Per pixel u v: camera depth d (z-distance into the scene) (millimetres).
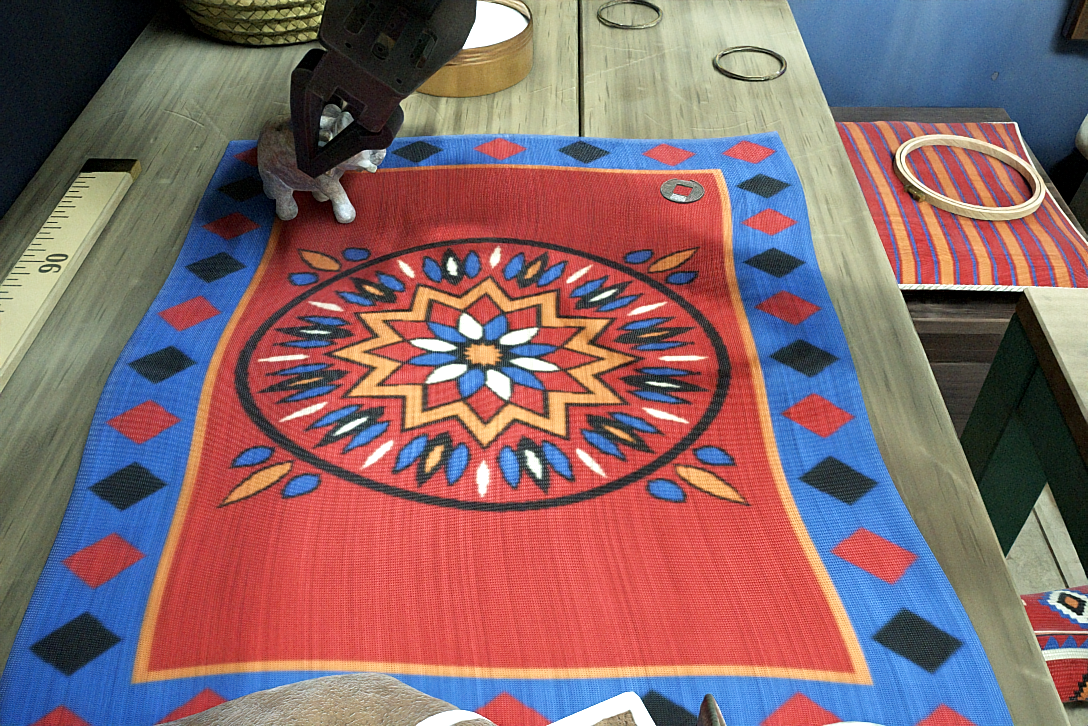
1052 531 1437
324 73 400
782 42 699
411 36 428
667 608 355
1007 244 1185
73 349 463
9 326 465
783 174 568
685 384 441
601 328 470
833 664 338
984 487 546
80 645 346
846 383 440
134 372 449
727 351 457
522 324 473
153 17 738
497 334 467
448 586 363
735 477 401
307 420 426
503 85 646
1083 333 469
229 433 421
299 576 367
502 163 580
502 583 364
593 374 447
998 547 376
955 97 1557
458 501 393
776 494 394
